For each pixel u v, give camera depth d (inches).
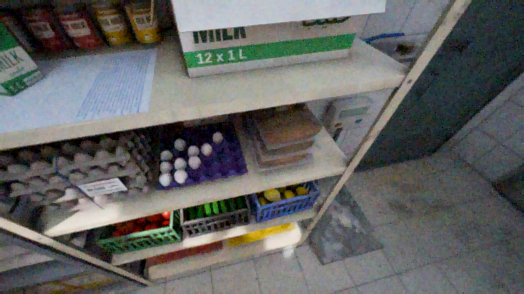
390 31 35.55
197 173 27.36
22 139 13.66
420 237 57.33
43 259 32.80
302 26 16.62
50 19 20.32
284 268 52.78
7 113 14.73
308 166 28.30
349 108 42.15
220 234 37.38
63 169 18.70
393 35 34.38
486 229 58.48
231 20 13.23
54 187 20.12
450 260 53.31
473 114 63.26
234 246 51.91
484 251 54.61
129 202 25.08
